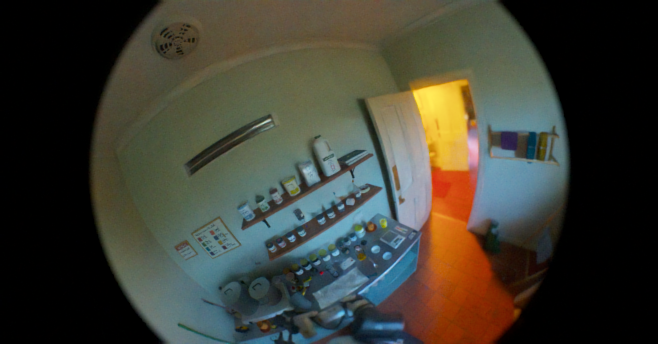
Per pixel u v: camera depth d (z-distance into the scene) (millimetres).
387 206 1509
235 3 192
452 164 2518
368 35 928
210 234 711
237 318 493
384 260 858
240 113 775
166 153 502
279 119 911
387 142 1171
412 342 339
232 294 525
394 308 853
